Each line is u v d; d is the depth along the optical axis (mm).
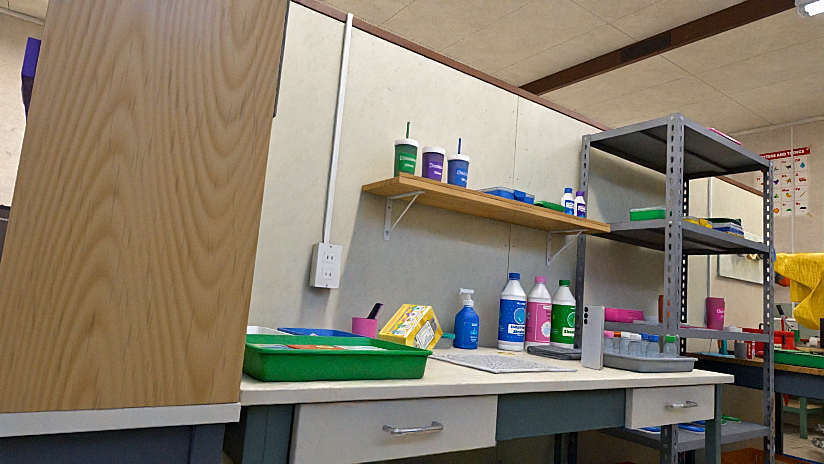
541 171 2010
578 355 1543
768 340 2133
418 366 925
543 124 2032
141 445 578
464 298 1750
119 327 553
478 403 958
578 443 2048
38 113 522
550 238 2011
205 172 612
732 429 1994
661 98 5037
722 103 5033
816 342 4604
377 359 876
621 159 2324
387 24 4101
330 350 818
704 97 4933
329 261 1424
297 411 764
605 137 2043
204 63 619
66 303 527
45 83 527
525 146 1965
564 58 4407
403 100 1649
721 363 2369
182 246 593
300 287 1416
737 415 2822
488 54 4450
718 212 2823
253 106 650
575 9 3681
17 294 505
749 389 2921
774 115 5210
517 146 1940
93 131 549
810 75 4338
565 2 3608
